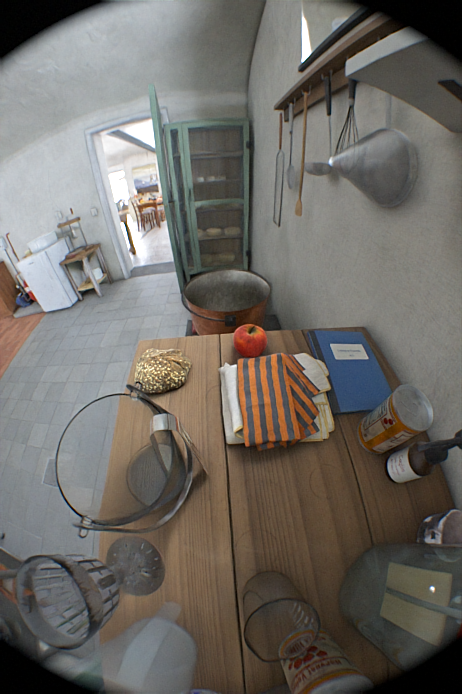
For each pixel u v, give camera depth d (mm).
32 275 1688
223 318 782
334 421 303
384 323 396
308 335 442
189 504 226
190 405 336
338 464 253
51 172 1291
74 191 1556
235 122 1079
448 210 169
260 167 1237
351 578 134
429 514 164
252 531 200
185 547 184
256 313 820
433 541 109
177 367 358
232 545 197
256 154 1264
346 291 541
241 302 1139
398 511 184
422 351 288
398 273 327
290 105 433
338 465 252
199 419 318
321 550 171
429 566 106
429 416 187
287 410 280
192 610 122
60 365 1504
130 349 1614
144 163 4780
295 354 409
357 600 109
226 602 131
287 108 519
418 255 263
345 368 365
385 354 400
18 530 547
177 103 1078
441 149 126
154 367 345
